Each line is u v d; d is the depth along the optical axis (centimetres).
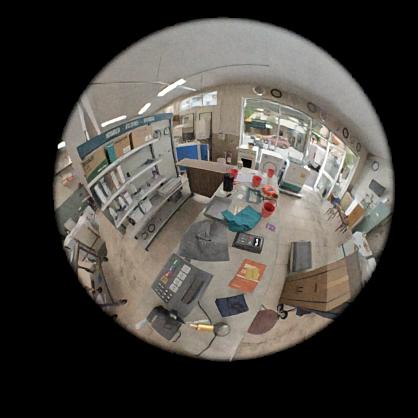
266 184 104.9
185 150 252.9
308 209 186.5
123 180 63.6
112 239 68.8
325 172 179.2
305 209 187.8
